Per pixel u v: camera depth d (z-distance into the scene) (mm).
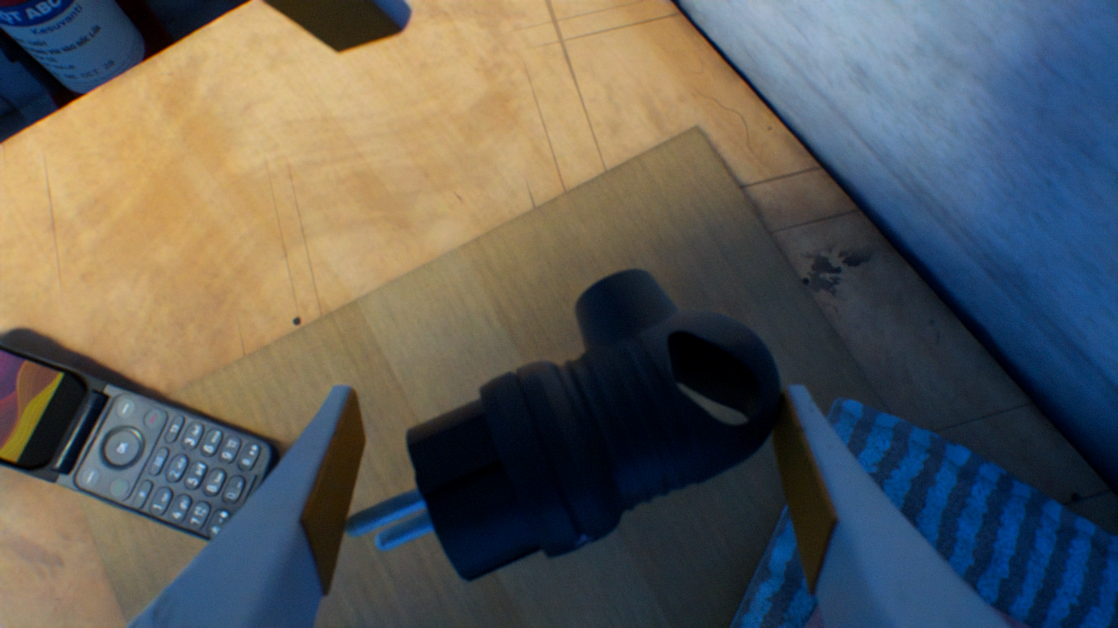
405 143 356
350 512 307
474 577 159
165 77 363
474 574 155
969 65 259
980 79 259
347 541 304
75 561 305
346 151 354
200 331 330
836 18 299
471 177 352
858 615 124
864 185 348
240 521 132
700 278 336
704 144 353
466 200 348
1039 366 321
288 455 146
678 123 360
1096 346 287
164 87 362
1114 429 306
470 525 148
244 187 349
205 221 344
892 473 281
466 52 369
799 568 276
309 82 364
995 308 323
